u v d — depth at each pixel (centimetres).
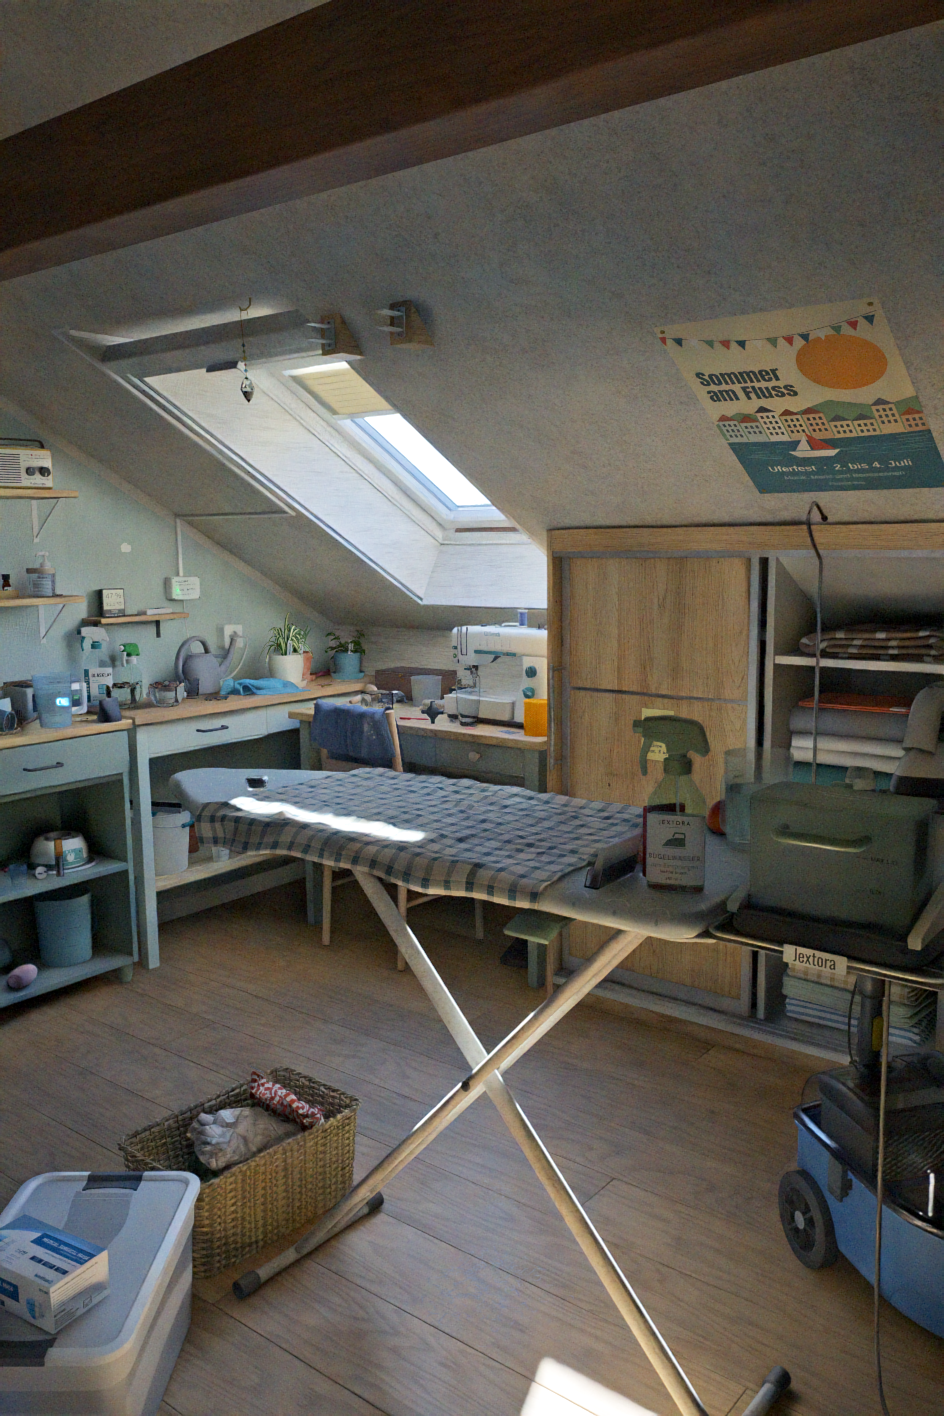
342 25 164.8
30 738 311.3
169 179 192.2
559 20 143.0
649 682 300.7
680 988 305.7
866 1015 218.3
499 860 154.8
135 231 211.7
